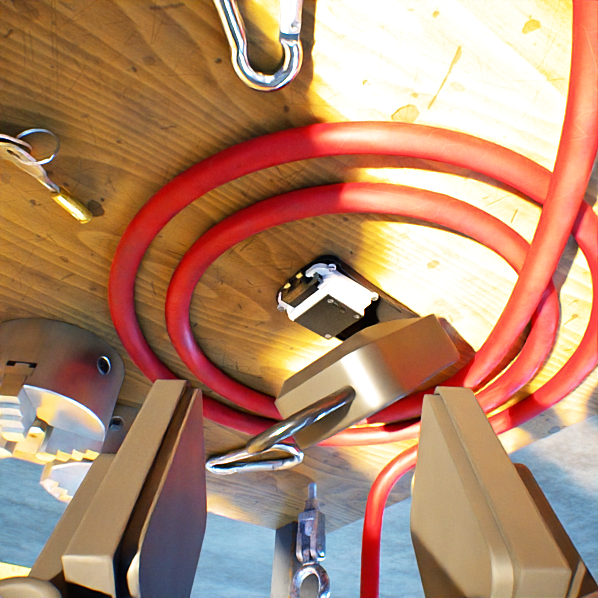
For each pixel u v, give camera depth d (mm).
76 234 326
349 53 241
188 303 351
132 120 269
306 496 592
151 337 396
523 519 62
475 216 288
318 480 562
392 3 225
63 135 277
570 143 239
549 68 242
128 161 287
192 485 87
